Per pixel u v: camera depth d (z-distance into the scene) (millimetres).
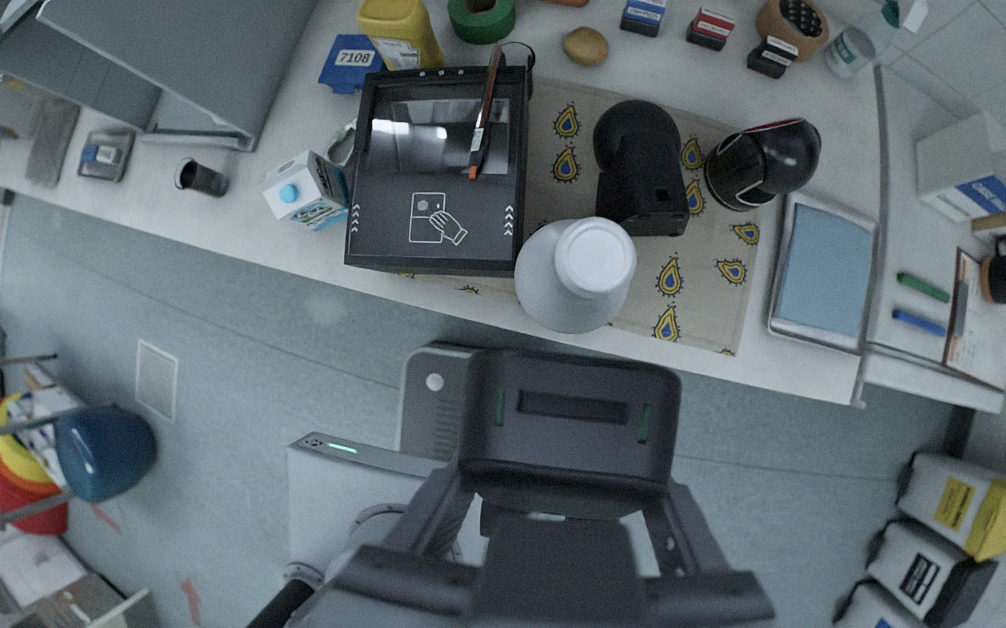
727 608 69
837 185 415
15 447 1304
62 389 1337
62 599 1069
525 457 118
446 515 134
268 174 383
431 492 146
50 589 1090
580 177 441
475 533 455
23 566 1040
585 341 439
